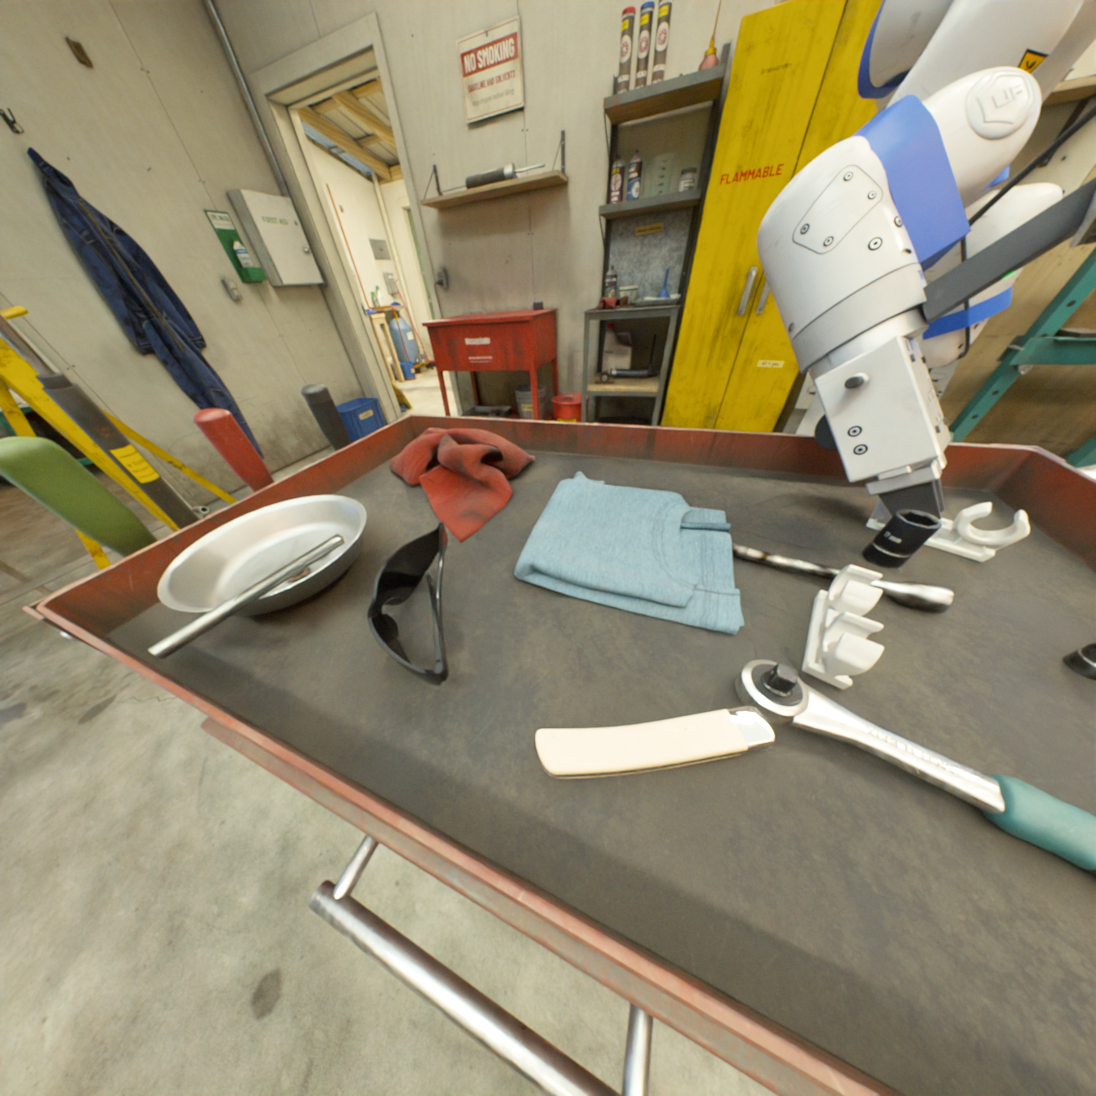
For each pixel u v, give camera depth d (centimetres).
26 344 81.5
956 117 19.6
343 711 18.6
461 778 15.5
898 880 11.9
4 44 130.8
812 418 63.4
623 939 11.3
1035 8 21.9
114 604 24.8
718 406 177.0
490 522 32.5
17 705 112.3
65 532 207.9
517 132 166.1
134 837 80.7
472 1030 12.8
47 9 137.4
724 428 183.0
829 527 27.8
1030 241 17.6
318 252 242.2
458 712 18.0
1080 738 14.8
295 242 227.6
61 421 100.0
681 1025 10.6
